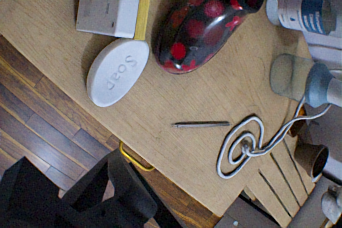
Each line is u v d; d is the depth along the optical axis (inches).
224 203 22.05
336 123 29.19
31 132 42.43
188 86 16.39
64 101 43.96
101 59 12.23
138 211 4.33
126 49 12.49
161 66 14.00
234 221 49.44
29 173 2.73
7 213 2.05
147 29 13.91
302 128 32.94
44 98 42.01
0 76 36.97
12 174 2.63
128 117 14.96
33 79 40.10
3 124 39.38
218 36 13.91
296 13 15.52
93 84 12.20
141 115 15.34
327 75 16.68
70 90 12.84
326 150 31.70
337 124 29.15
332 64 22.09
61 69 12.29
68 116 45.11
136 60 12.94
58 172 47.09
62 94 43.42
